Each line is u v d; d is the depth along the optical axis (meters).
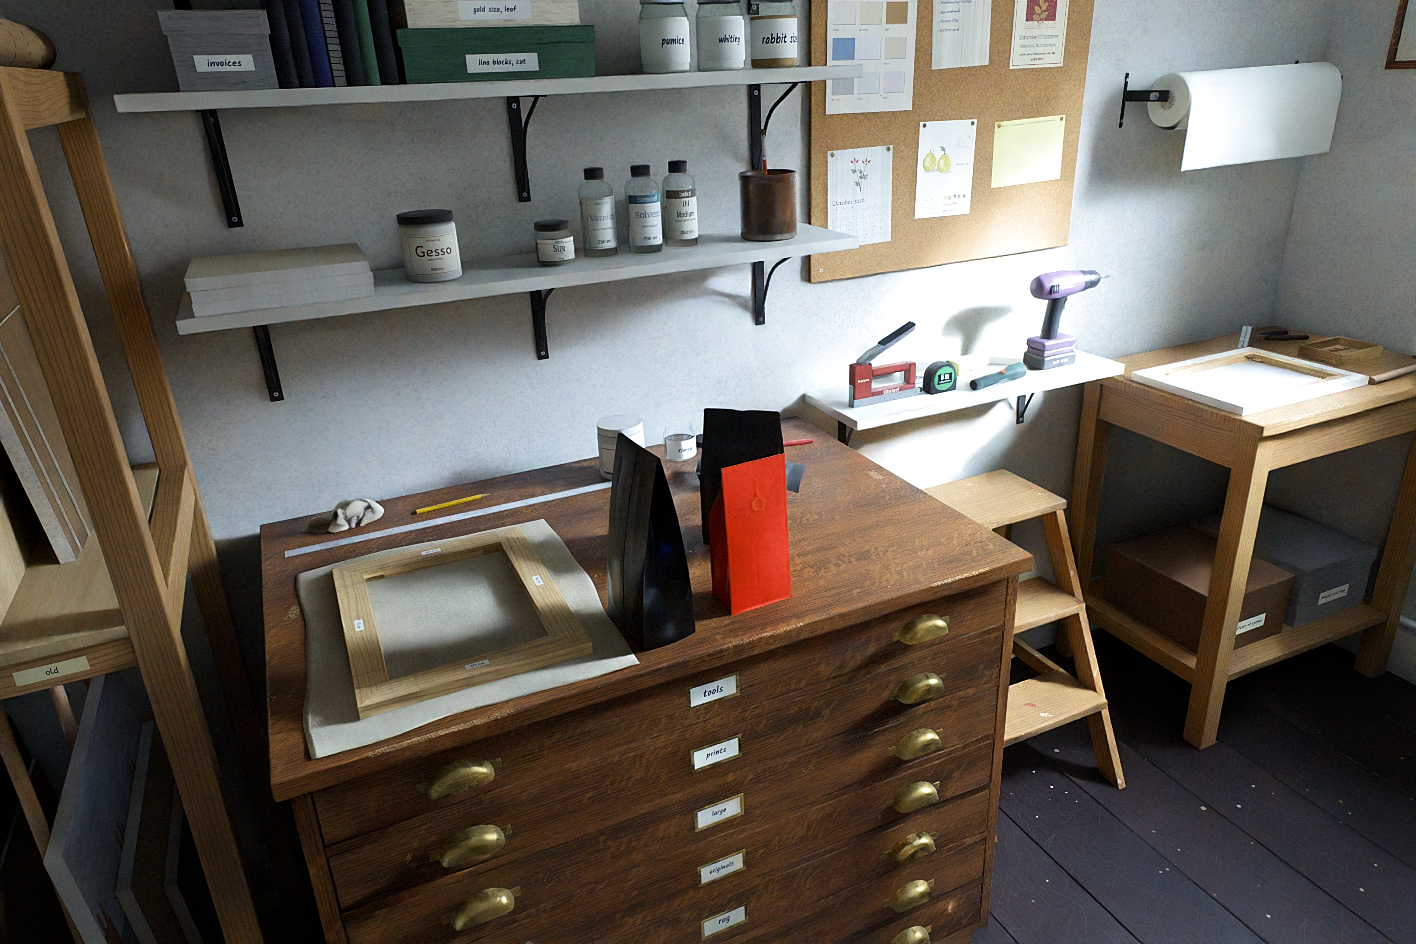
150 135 1.476
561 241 1.627
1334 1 2.428
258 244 1.586
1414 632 2.533
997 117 2.103
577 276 1.596
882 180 2.032
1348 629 2.460
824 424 2.200
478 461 1.873
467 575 1.499
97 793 1.360
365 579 1.489
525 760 1.226
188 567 1.642
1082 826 2.136
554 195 1.763
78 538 1.300
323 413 1.719
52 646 1.093
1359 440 2.204
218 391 1.635
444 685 1.206
